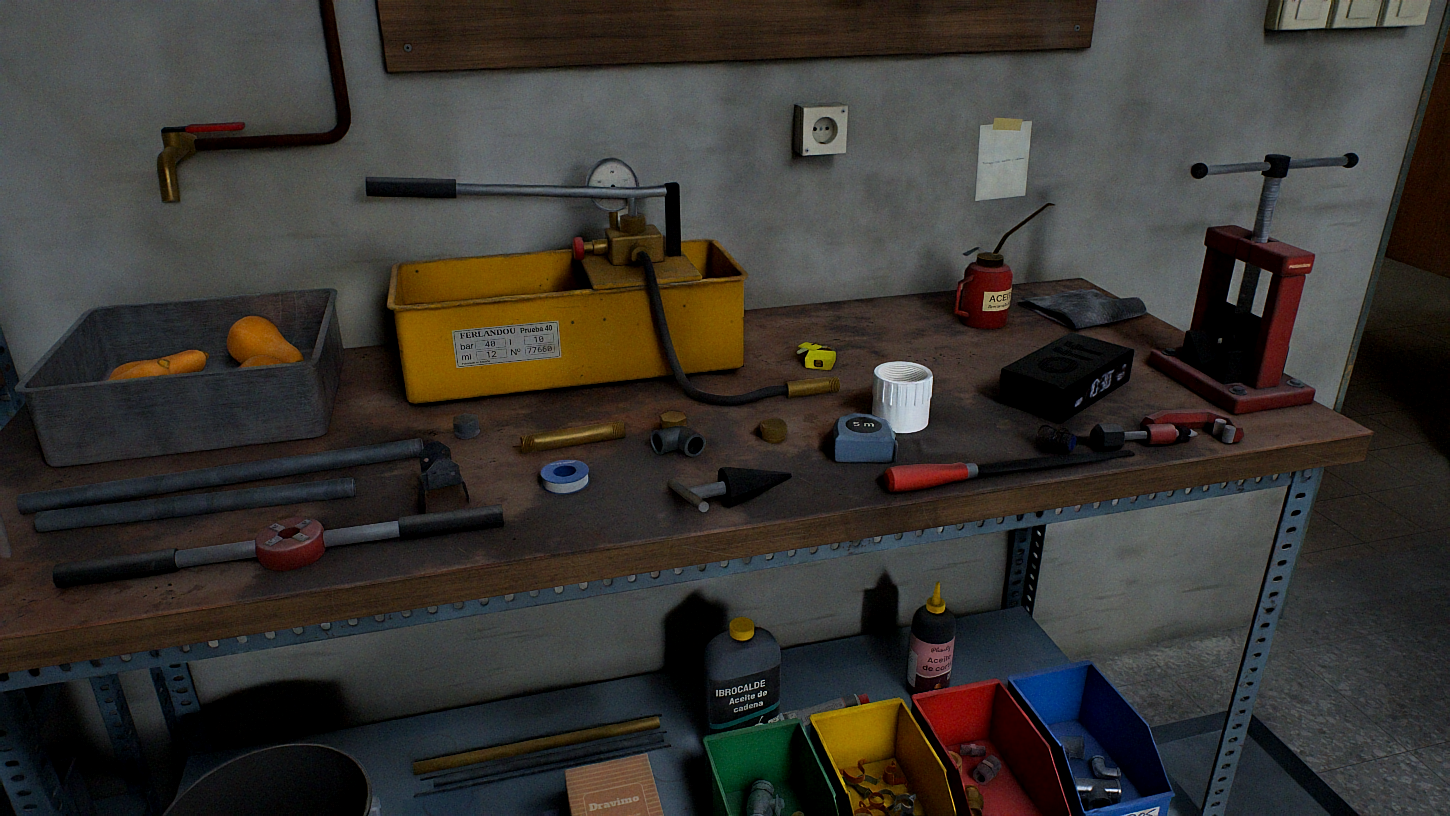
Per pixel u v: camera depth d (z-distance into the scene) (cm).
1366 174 180.1
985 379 133.5
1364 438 119.2
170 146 121.6
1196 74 162.7
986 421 122.0
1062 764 149.0
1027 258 168.6
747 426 121.1
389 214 138.7
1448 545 251.2
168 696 158.3
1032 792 154.3
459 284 137.9
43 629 86.1
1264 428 120.0
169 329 134.2
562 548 97.1
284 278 138.5
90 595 90.5
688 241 144.1
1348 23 161.8
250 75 127.3
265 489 103.7
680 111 143.4
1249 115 168.5
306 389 115.5
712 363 133.3
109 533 99.9
